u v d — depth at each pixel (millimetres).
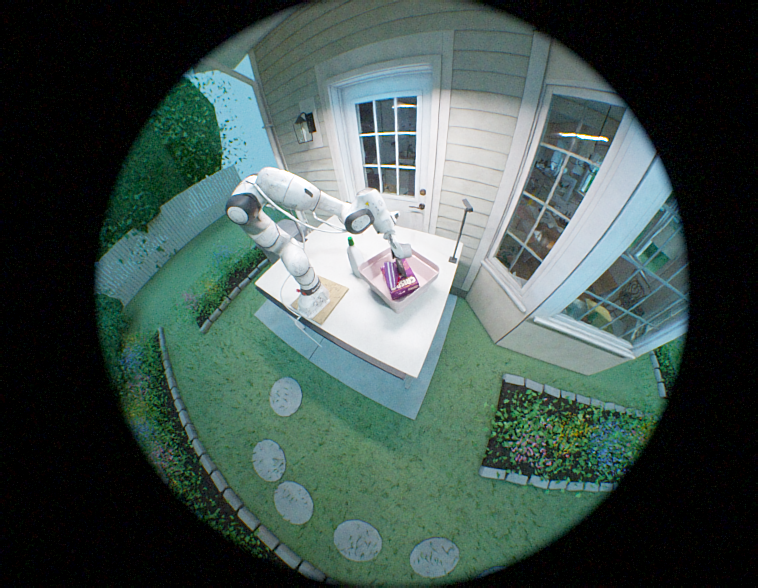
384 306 923
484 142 757
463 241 1385
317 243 1346
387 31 397
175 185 3094
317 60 594
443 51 429
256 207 385
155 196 2358
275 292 1023
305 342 1657
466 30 302
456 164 948
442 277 1038
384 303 936
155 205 2404
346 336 819
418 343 782
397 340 797
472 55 401
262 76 703
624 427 563
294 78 723
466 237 1346
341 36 444
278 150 1359
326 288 1000
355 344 791
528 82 386
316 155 1295
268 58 566
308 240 1389
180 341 1570
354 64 598
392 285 825
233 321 1810
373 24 368
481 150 805
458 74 512
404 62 531
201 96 2324
